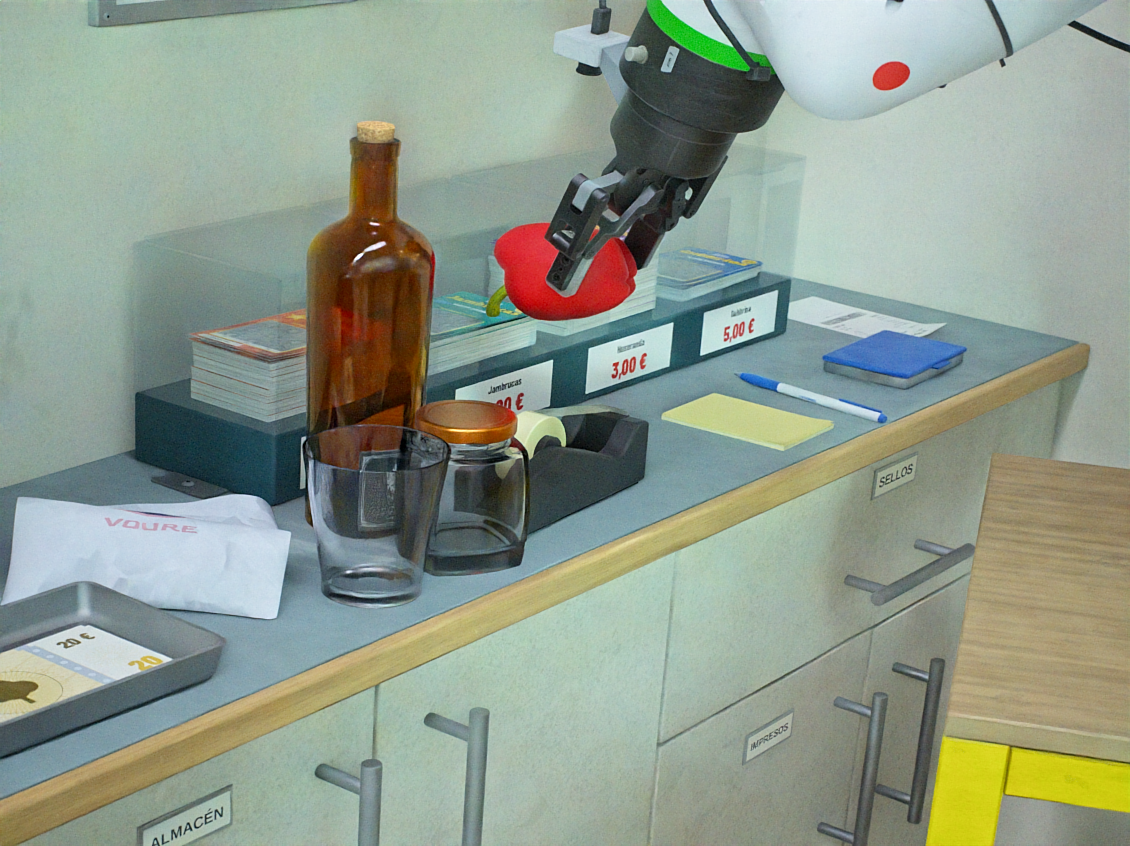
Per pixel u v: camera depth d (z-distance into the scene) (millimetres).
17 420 1446
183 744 1128
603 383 1706
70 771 1082
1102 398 1948
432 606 1301
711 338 1814
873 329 1939
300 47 1556
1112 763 1157
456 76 1699
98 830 1125
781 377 1787
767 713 1685
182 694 1170
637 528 1443
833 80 1164
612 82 1399
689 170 1378
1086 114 1886
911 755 1929
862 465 1648
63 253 1437
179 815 1169
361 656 1229
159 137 1474
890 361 1797
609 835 1545
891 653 1834
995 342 1924
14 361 1430
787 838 1776
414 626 1272
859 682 1800
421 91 1672
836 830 1806
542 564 1374
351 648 1238
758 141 2074
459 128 1720
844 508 1689
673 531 1456
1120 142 1875
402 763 1321
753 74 1306
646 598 1493
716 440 1624
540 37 1768
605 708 1491
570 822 1497
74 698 1108
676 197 1431
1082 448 1972
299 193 1598
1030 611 1305
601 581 1402
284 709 1185
